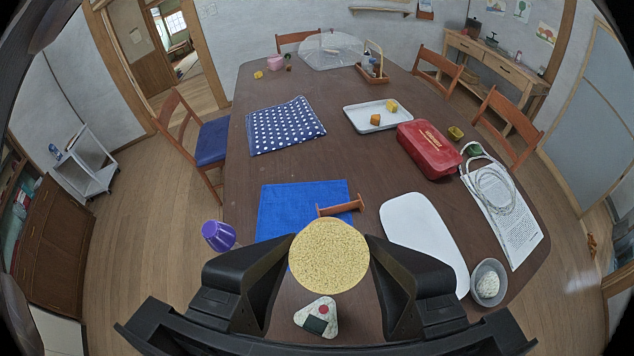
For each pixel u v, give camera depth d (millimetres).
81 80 1047
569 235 680
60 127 987
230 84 1995
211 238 225
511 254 282
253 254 87
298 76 853
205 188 1447
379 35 1884
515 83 1099
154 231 1221
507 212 348
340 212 412
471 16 1547
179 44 5173
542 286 586
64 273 624
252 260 80
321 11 1574
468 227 351
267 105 709
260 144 560
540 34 698
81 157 1403
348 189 450
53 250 579
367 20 1717
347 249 111
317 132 556
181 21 4984
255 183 484
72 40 627
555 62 678
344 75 824
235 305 58
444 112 615
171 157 1748
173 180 1540
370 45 1981
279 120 628
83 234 1060
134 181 1601
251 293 94
